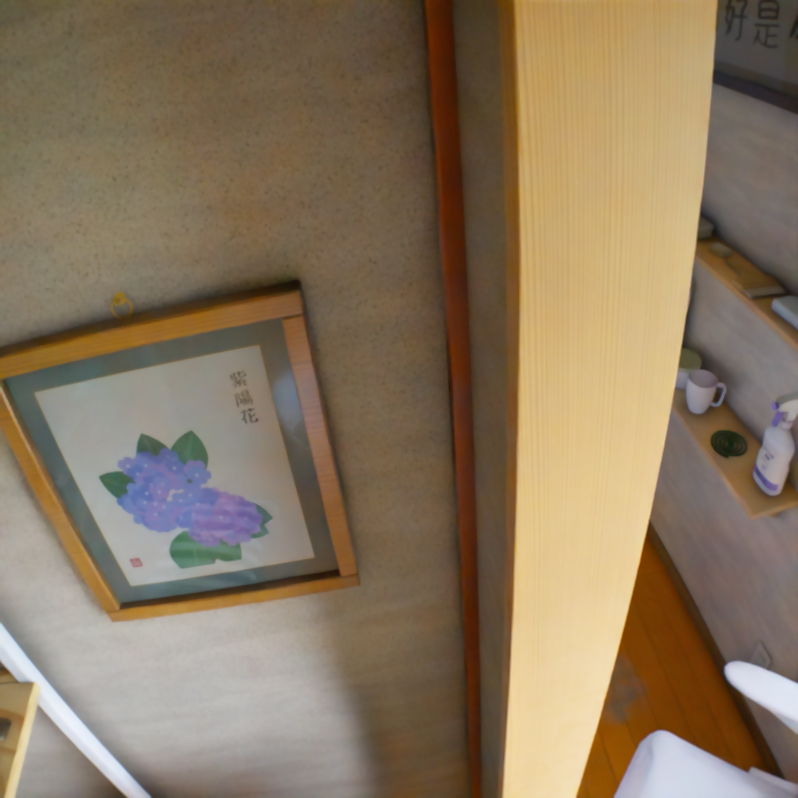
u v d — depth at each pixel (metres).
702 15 0.238
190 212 0.483
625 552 0.435
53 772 0.957
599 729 1.773
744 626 1.687
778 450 1.314
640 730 1.747
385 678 0.896
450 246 0.519
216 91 0.434
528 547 0.411
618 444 0.373
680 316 0.328
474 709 0.956
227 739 0.940
